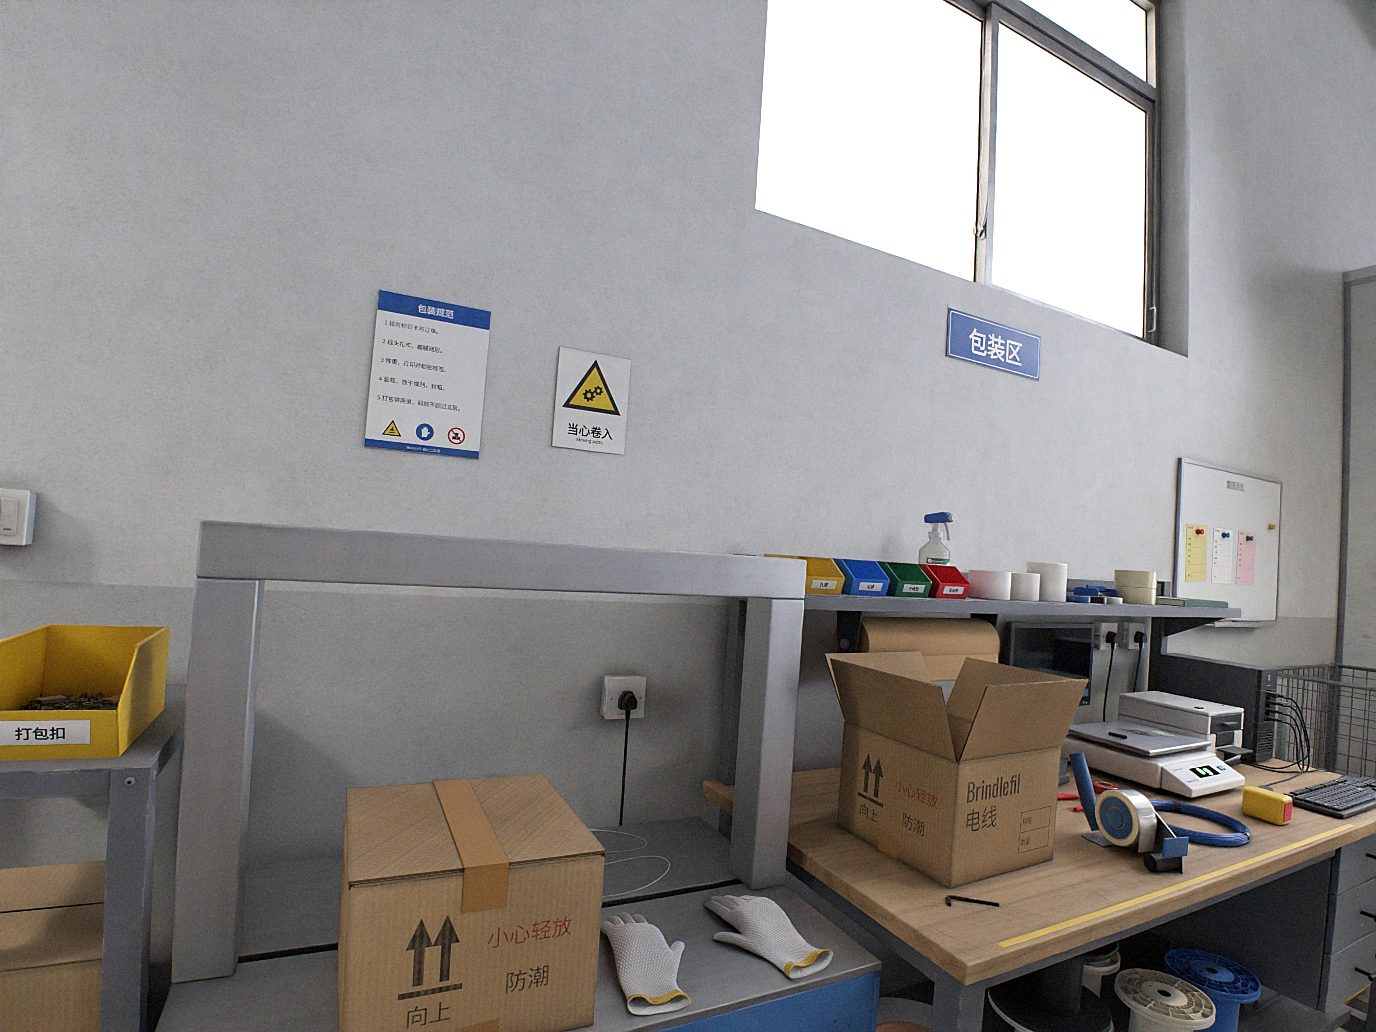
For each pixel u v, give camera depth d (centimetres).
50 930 80.7
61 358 106.9
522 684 140.5
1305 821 148.7
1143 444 235.9
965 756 111.5
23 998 73.5
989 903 105.9
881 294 182.7
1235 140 268.2
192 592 115.2
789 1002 90.5
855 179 199.8
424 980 72.0
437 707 133.1
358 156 126.7
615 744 149.4
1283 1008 174.0
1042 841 122.1
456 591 134.8
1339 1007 174.2
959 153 219.0
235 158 117.7
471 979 74.2
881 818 124.8
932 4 214.5
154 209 112.5
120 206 110.3
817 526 173.2
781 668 119.2
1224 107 264.9
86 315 108.4
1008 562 204.5
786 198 188.9
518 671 140.1
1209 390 255.9
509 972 76.0
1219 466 256.0
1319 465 298.9
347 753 125.9
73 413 107.7
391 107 129.1
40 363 105.7
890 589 153.0
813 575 153.4
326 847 124.2
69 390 107.5
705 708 159.1
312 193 123.3
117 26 109.5
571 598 145.1
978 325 198.7
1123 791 129.2
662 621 154.3
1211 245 258.0
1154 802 152.9
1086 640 212.7
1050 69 235.5
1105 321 247.5
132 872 73.7
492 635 137.8
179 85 113.7
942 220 215.3
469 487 135.9
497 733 138.2
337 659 125.3
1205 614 203.5
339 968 82.1
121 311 110.6
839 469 176.3
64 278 107.0
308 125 122.8
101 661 93.6
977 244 221.1
